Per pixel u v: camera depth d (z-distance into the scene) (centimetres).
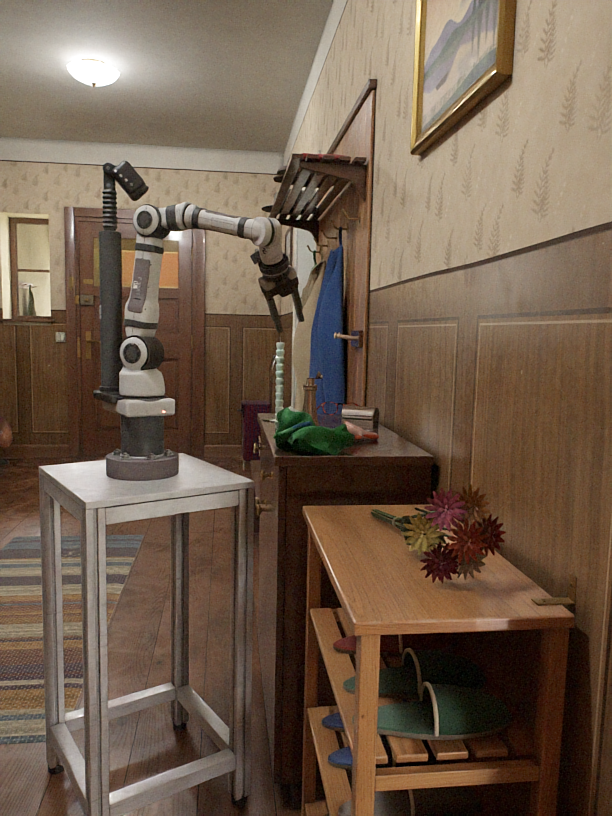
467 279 136.9
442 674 109.8
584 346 92.1
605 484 86.8
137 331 151.5
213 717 174.2
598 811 87.8
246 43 363.8
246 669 157.6
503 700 108.9
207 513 418.6
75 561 325.7
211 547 353.2
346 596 95.1
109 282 156.7
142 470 150.1
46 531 163.0
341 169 228.5
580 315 93.2
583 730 91.6
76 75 391.1
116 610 271.6
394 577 102.9
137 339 150.9
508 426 116.6
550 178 102.2
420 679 108.5
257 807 161.0
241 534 152.6
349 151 261.6
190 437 603.5
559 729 93.4
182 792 165.6
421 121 166.4
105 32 354.1
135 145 567.9
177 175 575.0
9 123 517.0
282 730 157.4
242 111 476.5
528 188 109.6
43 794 163.8
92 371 586.0
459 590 98.3
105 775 140.0
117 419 594.2
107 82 398.4
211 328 594.1
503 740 117.7
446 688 101.7
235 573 154.6
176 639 186.7
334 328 259.4
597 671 88.3
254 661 232.2
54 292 574.0
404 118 186.5
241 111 476.6
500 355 120.2
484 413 127.4
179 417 600.2
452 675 110.1
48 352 579.4
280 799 163.9
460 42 139.2
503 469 118.6
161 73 409.1
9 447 583.5
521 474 111.4
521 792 110.4
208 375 598.7
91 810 139.1
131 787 146.9
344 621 137.4
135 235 576.8
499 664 119.6
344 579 101.6
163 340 590.3
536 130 106.9
